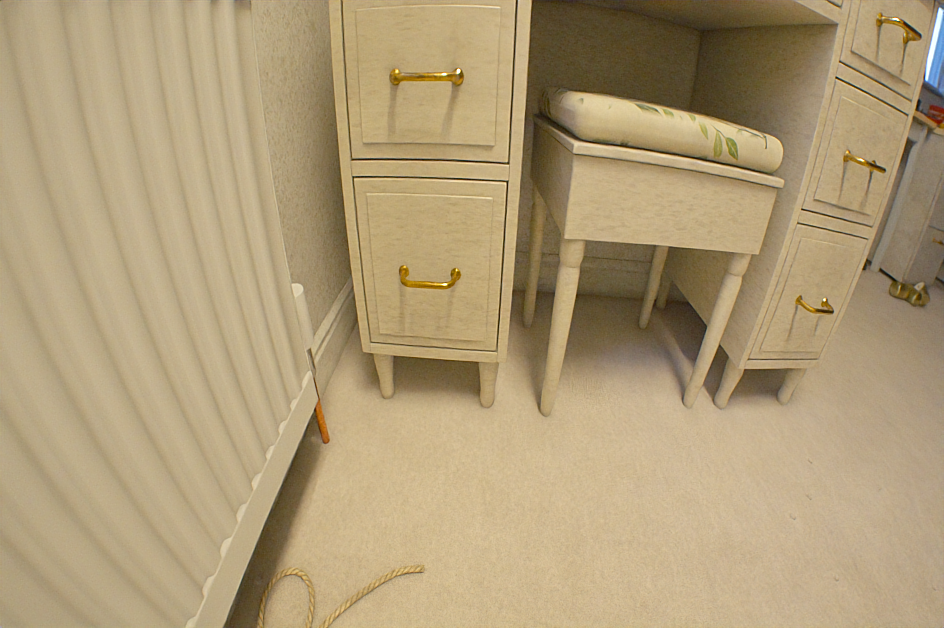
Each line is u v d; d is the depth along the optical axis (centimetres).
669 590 38.8
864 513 40.5
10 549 8.3
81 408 13.5
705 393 67.9
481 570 42.6
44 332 11.4
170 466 20.5
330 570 41.0
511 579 41.7
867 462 48.3
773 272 48.3
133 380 17.6
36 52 9.4
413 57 39.3
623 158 42.3
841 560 35.9
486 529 47.2
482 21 37.3
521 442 59.5
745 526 44.0
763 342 53.8
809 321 51.2
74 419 12.8
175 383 21.5
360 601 38.4
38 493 10.2
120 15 14.1
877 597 30.0
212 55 22.5
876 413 57.8
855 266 45.9
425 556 43.8
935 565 29.2
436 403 66.1
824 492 45.6
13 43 8.2
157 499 18.6
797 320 51.3
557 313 54.4
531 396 68.2
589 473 54.4
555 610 38.4
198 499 23.3
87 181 13.4
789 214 44.4
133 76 15.9
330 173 68.3
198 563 22.2
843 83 34.3
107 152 14.7
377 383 69.4
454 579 41.6
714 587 38.0
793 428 58.1
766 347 54.1
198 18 20.4
